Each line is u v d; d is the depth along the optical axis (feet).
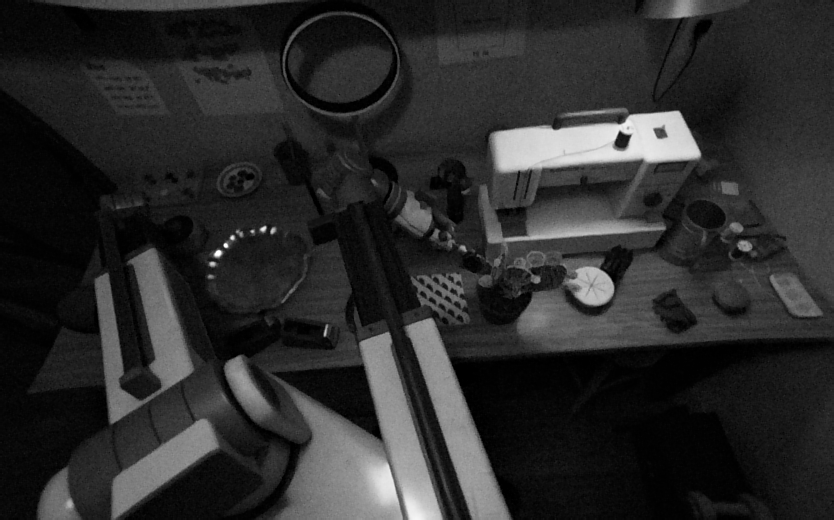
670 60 3.582
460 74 3.601
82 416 5.576
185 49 3.293
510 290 2.940
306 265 3.486
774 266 3.334
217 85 3.567
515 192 2.950
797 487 3.783
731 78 3.777
